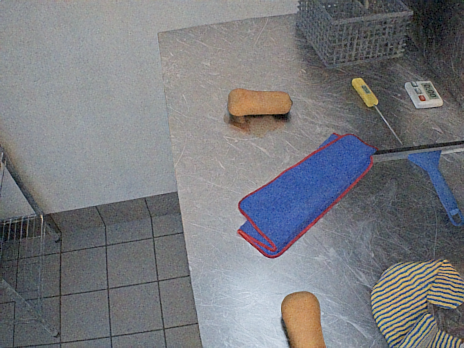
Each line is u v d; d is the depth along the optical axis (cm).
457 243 74.4
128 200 178.9
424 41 105.4
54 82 128.7
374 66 105.4
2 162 142.4
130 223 189.4
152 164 165.2
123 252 180.7
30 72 123.9
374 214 79.4
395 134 89.8
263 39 113.8
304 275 72.8
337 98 98.6
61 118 140.0
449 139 89.7
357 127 92.9
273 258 75.1
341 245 75.9
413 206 79.9
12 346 155.6
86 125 144.5
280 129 93.4
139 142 155.3
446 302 66.9
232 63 108.0
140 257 179.0
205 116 96.9
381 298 68.4
